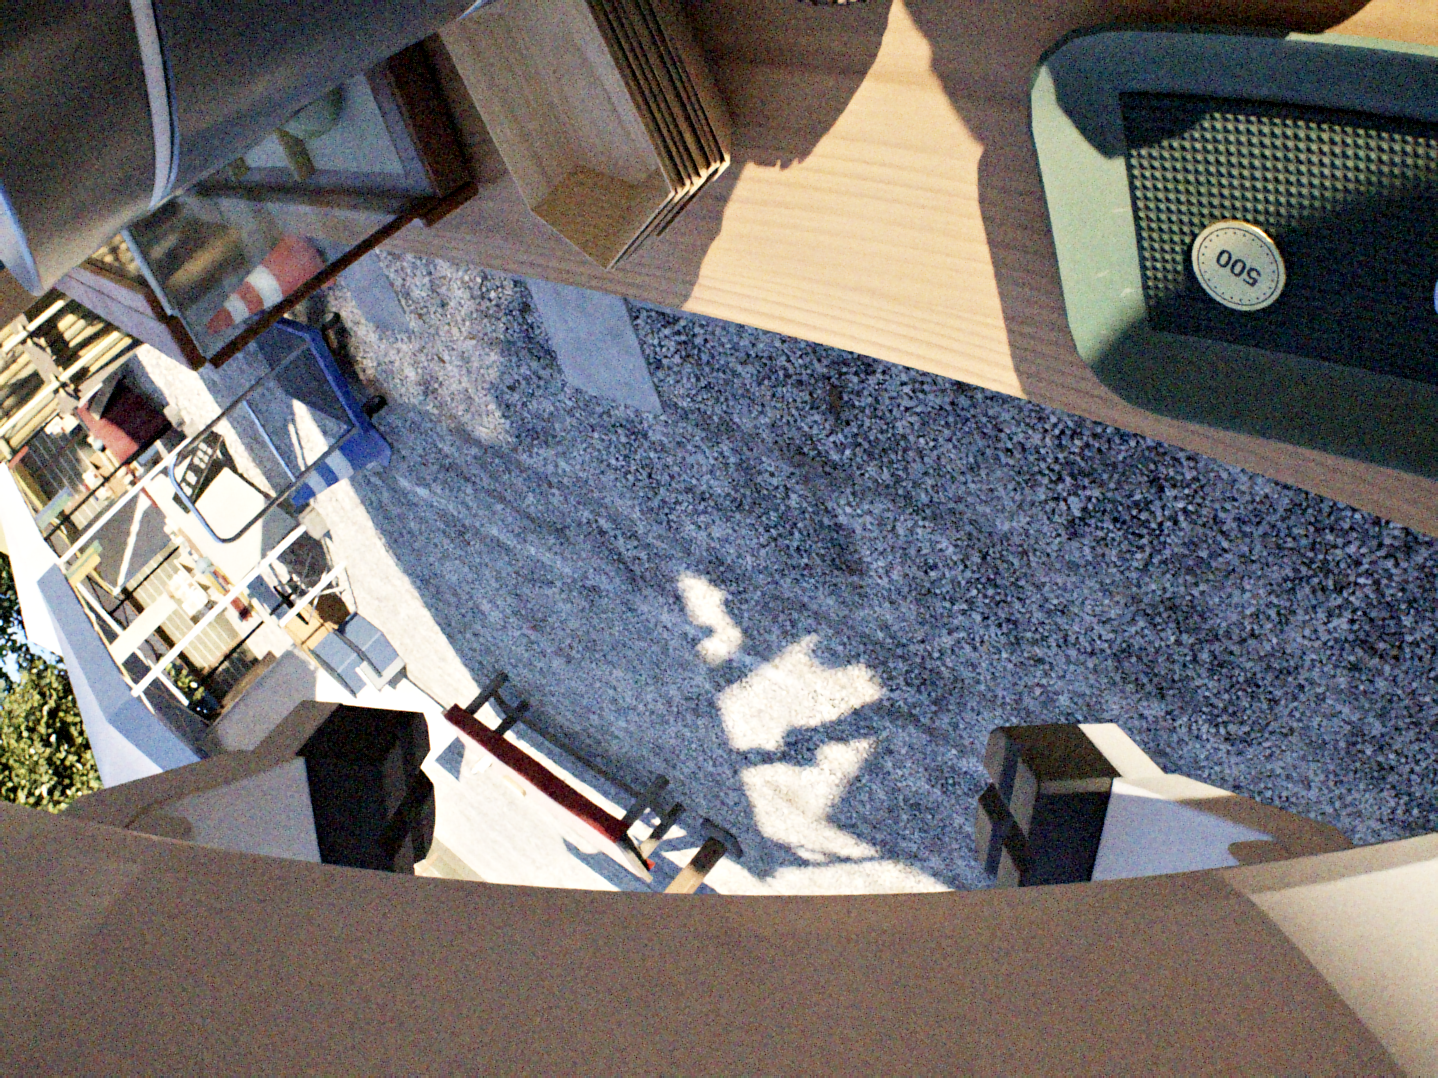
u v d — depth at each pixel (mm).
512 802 9828
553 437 2714
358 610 7556
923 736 2522
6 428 2649
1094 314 246
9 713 17983
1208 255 216
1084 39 186
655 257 376
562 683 4599
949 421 1631
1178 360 244
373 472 4246
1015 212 255
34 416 2856
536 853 12457
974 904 53
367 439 3771
